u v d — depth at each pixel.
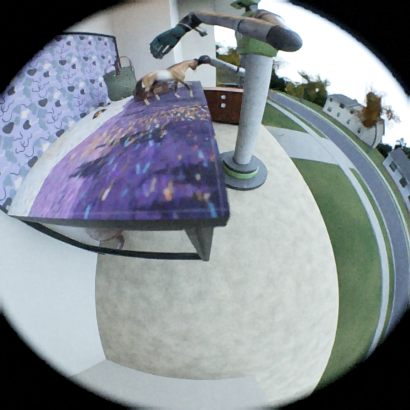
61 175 0.154
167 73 0.237
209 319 0.568
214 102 1.475
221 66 0.456
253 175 1.075
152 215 0.105
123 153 0.160
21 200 0.135
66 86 0.242
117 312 0.551
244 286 0.679
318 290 0.575
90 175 0.141
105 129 0.239
